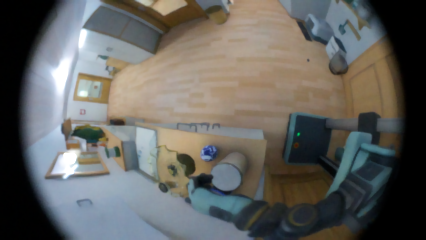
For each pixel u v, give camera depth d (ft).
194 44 5.220
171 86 5.584
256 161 1.394
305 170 3.035
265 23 3.804
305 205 0.236
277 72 3.732
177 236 0.738
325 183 1.591
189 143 1.787
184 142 1.824
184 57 5.394
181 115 5.247
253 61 4.102
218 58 4.677
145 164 2.222
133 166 2.435
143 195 1.533
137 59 6.505
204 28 5.067
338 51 1.324
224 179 1.074
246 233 0.844
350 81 1.325
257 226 0.267
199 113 4.896
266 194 1.862
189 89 5.146
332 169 1.158
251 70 4.134
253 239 0.660
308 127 2.546
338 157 1.901
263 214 0.325
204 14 4.627
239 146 1.496
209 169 1.642
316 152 2.326
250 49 4.145
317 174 2.472
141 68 6.991
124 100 7.809
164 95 5.743
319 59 2.792
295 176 3.004
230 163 1.079
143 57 6.389
